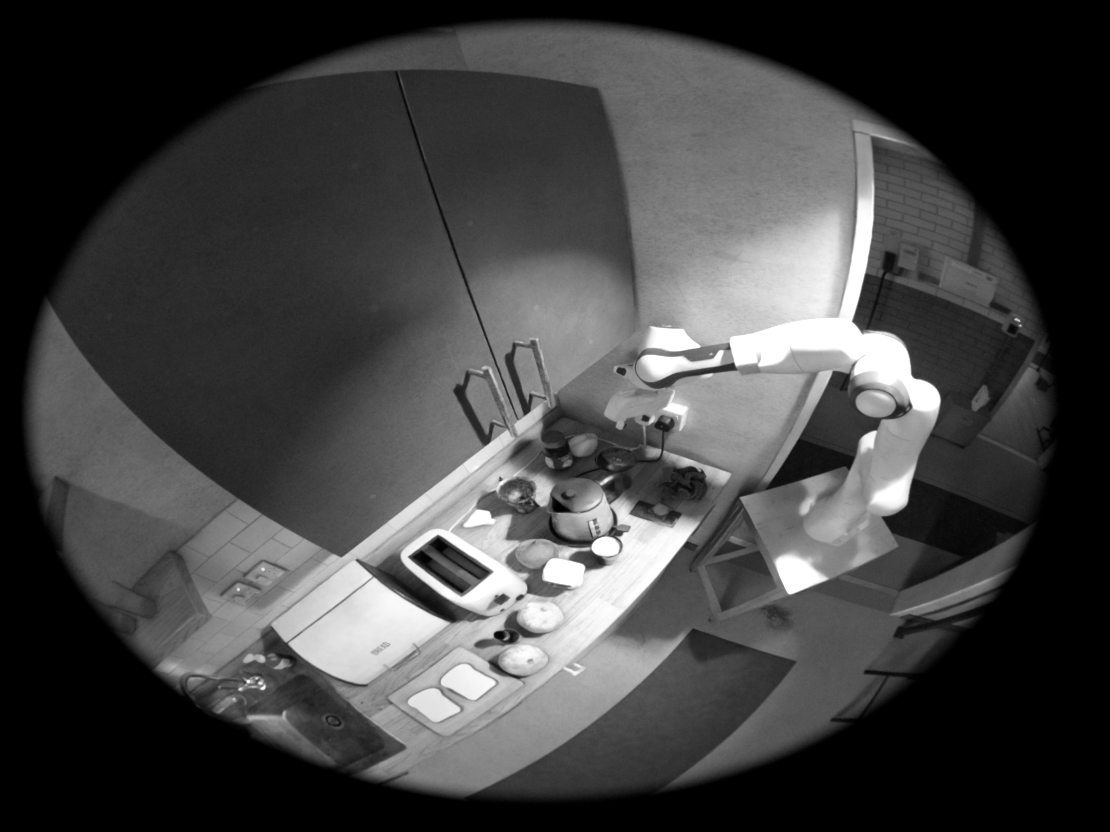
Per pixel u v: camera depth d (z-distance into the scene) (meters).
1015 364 1.117
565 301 0.615
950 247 1.066
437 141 0.296
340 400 0.392
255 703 0.506
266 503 0.356
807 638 1.128
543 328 0.606
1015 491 1.176
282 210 0.237
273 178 0.207
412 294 0.400
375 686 0.634
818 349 0.486
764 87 0.251
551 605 0.781
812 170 0.359
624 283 0.731
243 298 0.258
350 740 0.527
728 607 1.401
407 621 0.724
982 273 0.960
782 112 0.285
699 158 0.461
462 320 0.475
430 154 0.303
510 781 0.680
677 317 0.805
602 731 0.939
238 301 0.255
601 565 0.911
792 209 0.449
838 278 0.497
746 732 0.760
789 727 0.702
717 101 0.328
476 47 0.353
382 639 0.679
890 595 1.136
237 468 0.316
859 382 0.436
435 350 0.465
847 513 0.685
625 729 0.931
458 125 0.296
